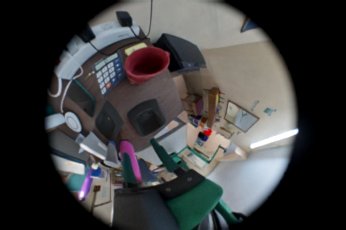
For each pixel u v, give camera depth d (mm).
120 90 98
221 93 560
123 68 58
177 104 246
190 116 1529
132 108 145
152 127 152
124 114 135
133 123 134
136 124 134
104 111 60
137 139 192
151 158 472
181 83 1101
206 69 506
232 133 646
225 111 715
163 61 73
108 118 81
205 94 954
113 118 95
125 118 141
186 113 1571
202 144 3040
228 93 453
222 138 2617
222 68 238
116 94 93
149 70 122
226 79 323
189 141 2628
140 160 460
